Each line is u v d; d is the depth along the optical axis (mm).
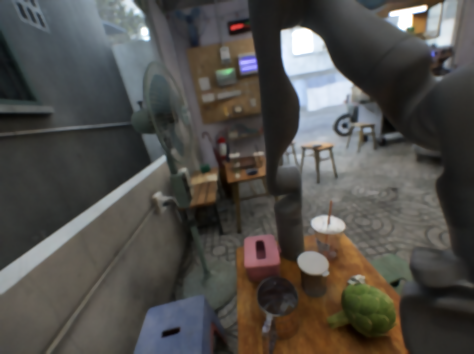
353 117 4303
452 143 174
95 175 1921
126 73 2799
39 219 1316
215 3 2552
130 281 809
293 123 419
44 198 1377
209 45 2712
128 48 2697
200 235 1716
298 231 601
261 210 1938
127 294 776
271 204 2018
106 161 2129
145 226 1016
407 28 2974
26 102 1342
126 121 2725
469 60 3097
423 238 1243
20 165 1263
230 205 2162
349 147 3495
